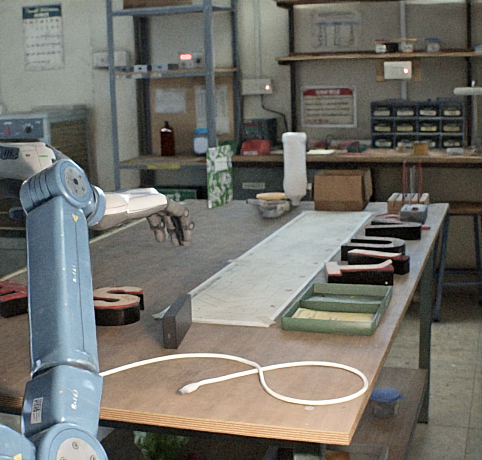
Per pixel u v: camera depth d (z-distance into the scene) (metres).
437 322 4.187
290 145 2.907
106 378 1.308
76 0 5.147
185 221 1.395
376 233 2.288
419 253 2.128
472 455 2.701
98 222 1.267
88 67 5.206
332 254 2.130
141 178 5.170
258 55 4.840
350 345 1.430
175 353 1.420
